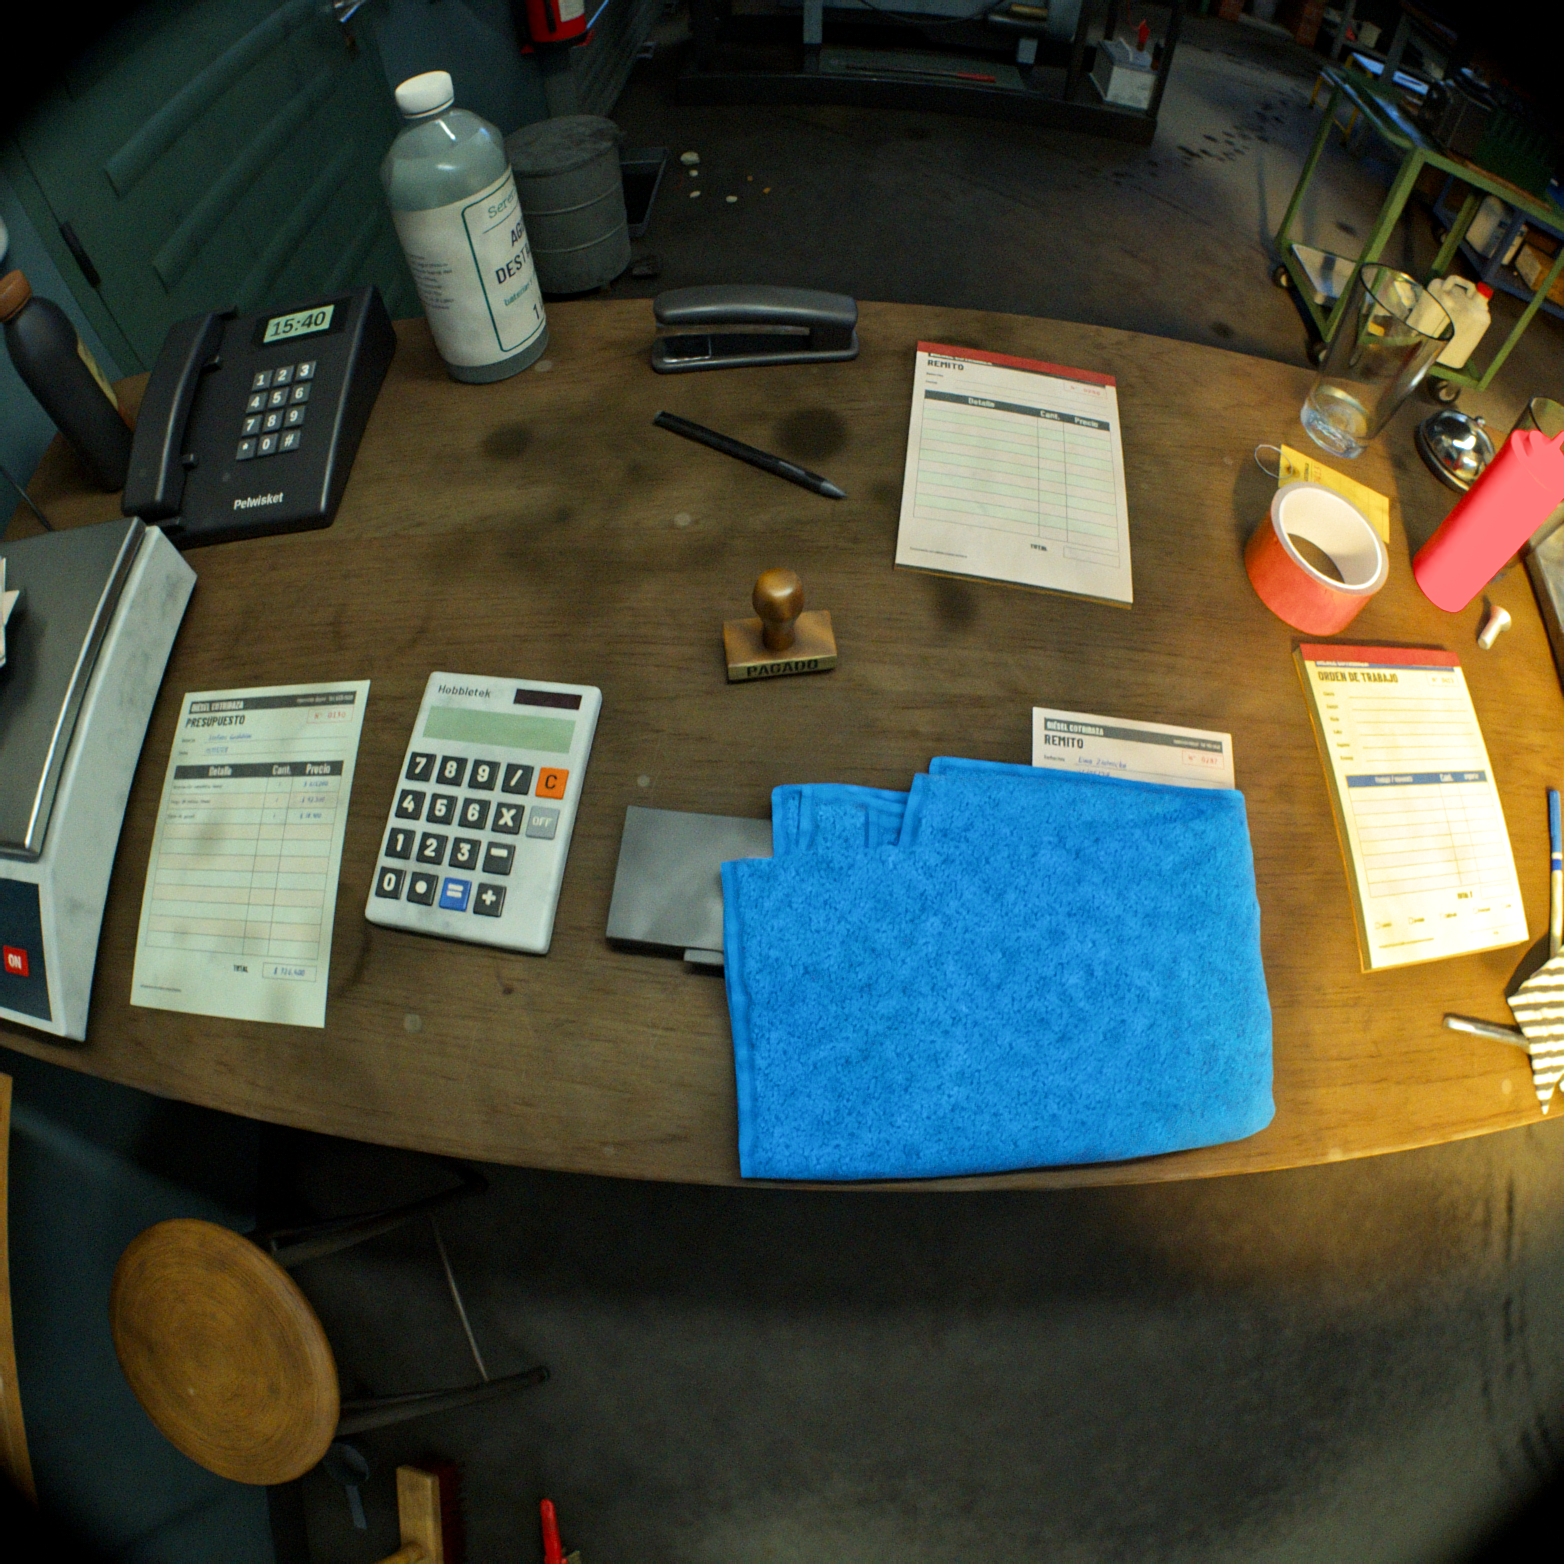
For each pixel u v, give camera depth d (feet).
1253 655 1.782
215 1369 2.134
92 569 1.525
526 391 2.042
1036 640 1.786
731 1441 3.808
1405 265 7.290
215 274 2.969
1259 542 1.783
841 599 1.817
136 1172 2.863
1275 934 1.572
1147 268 6.783
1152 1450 3.705
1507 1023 1.486
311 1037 1.508
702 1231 4.218
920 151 7.424
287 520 1.860
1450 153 4.071
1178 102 8.369
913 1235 4.205
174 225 2.564
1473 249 7.039
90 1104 2.634
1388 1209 4.112
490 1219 4.215
